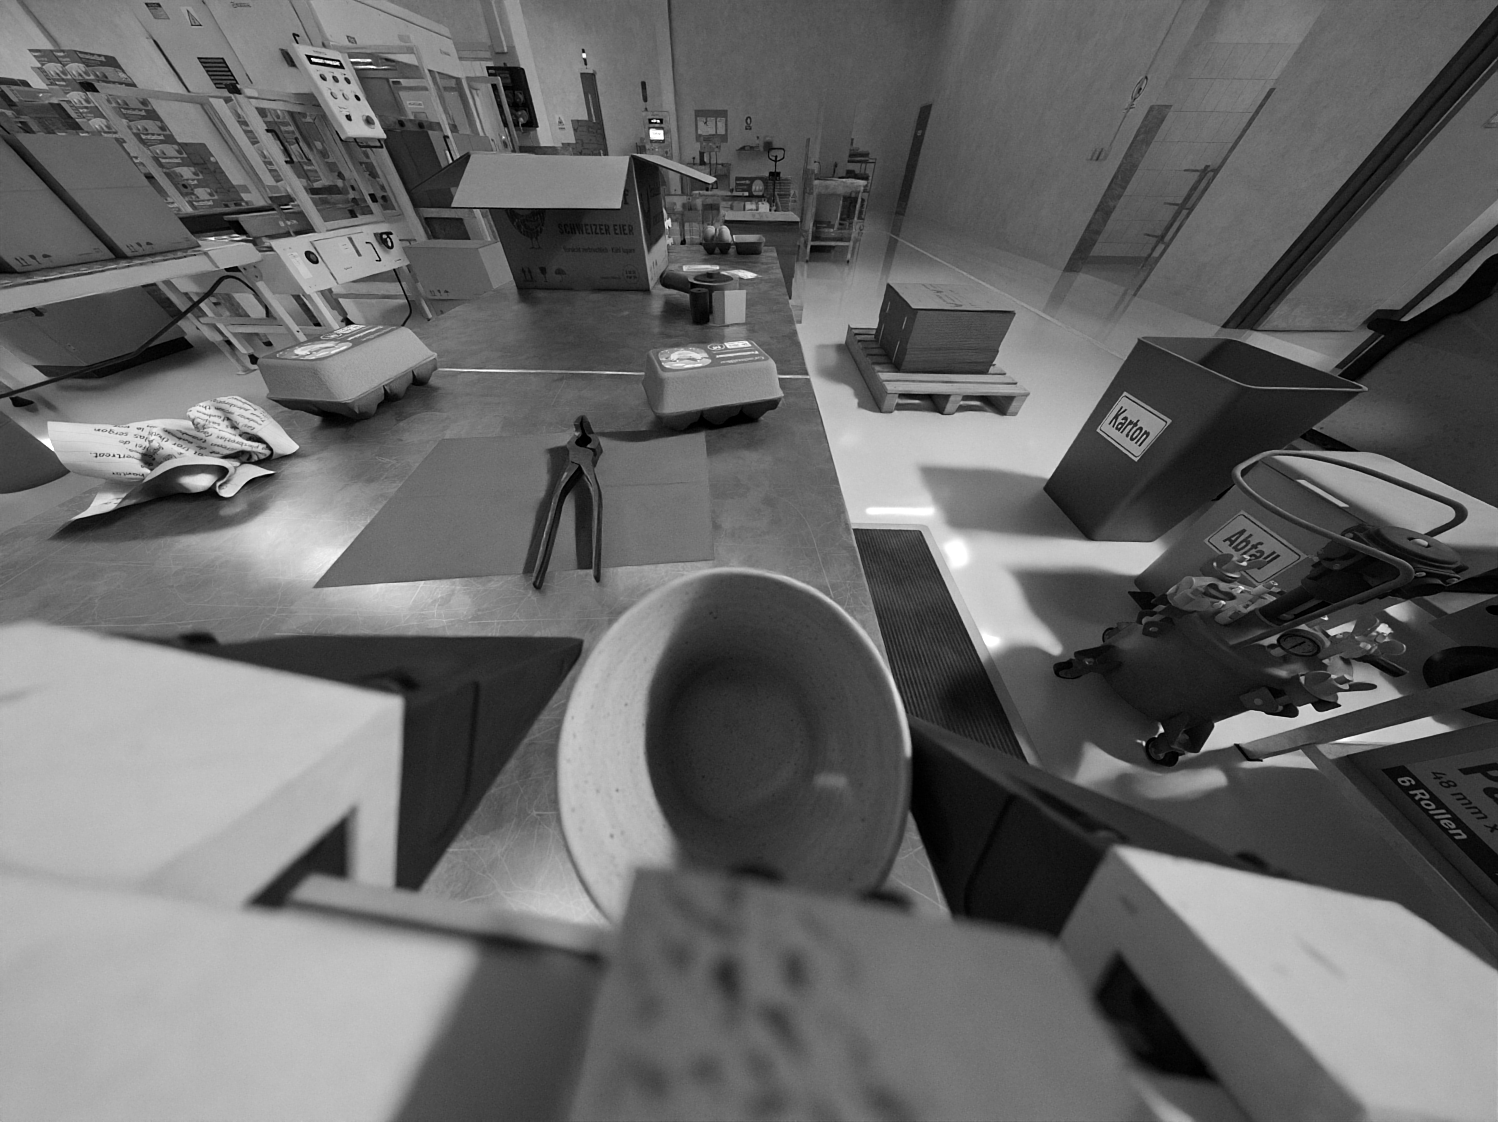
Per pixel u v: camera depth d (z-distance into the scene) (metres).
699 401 0.396
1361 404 1.229
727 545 0.304
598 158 0.724
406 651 0.064
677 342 0.642
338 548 0.297
